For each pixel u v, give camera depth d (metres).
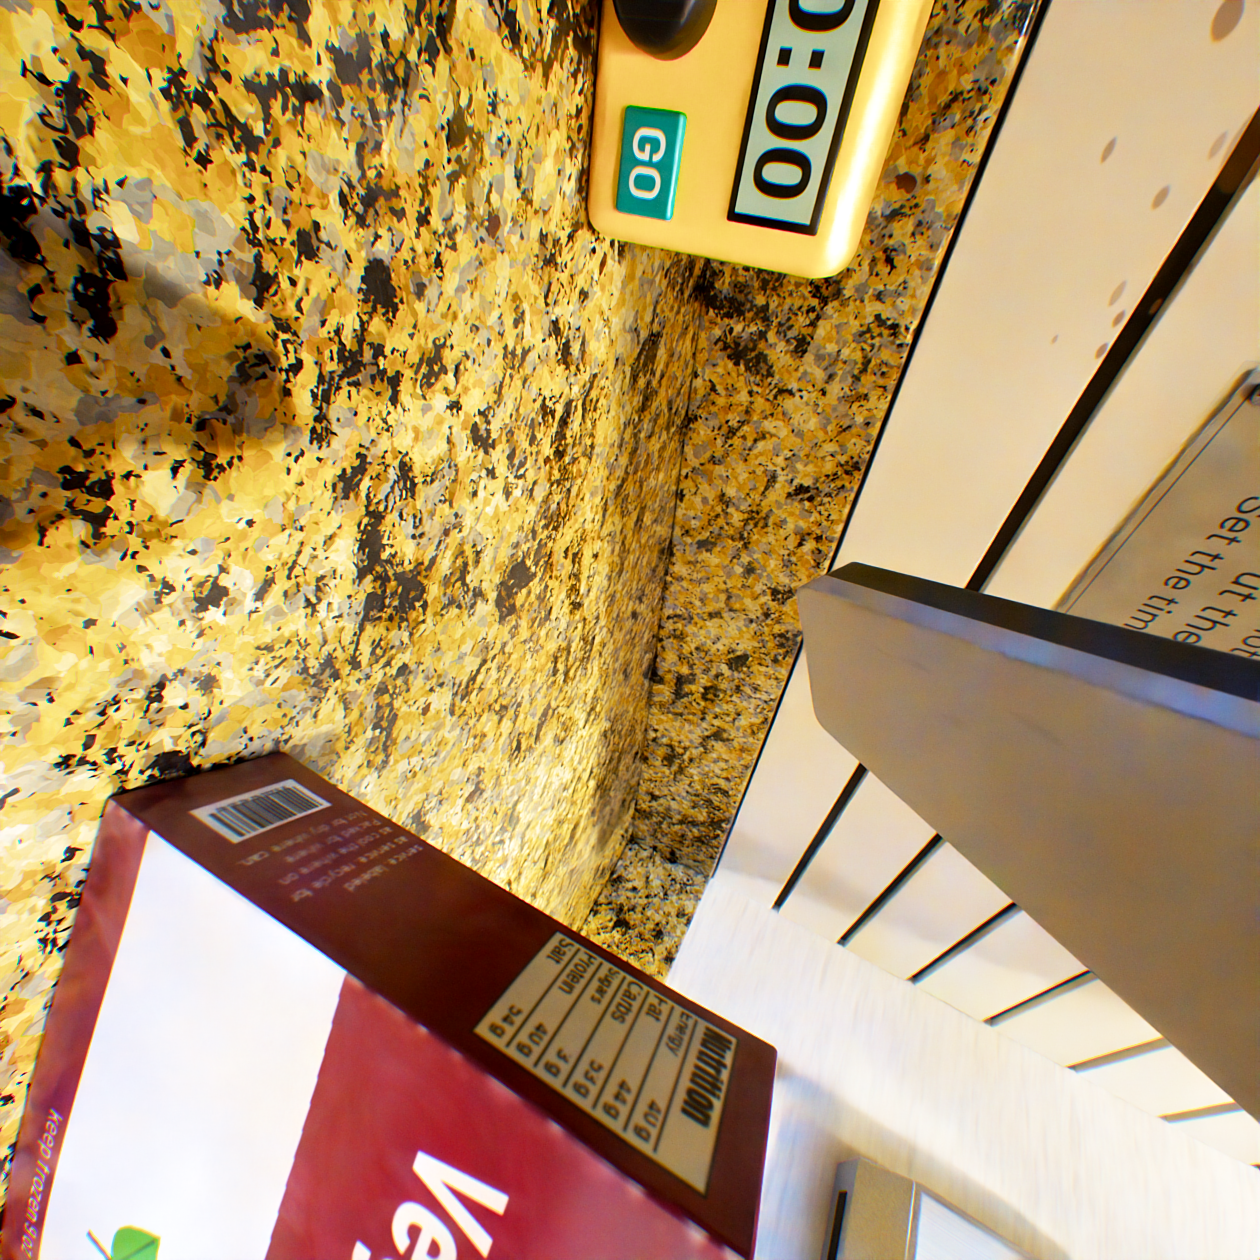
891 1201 0.460
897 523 0.332
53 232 0.083
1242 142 0.204
